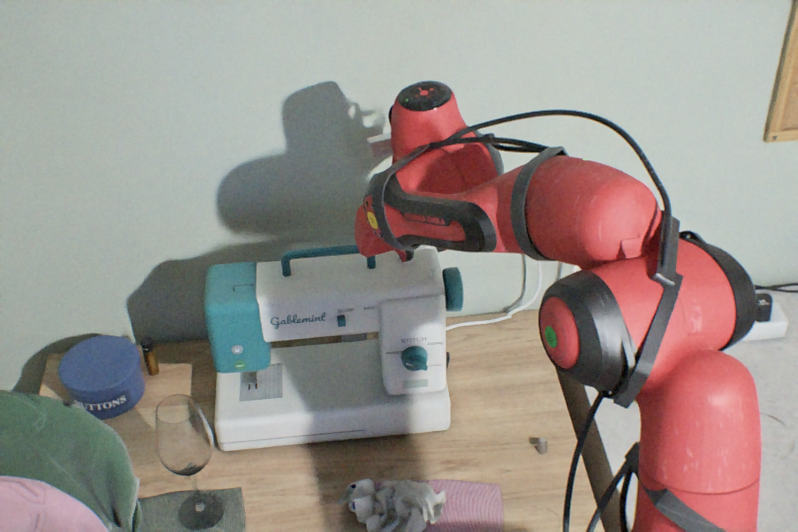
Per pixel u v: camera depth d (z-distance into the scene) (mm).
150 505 1644
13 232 1770
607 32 1634
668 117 1741
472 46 1628
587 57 1658
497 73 1661
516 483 1648
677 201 1851
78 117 1646
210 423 1773
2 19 1537
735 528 960
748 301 1010
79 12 1540
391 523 1571
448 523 1594
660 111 1732
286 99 1658
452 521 1597
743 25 1648
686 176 1819
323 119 1686
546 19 1611
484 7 1590
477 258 1892
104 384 1750
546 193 1072
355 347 1791
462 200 1167
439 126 1314
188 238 1809
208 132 1682
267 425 1680
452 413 1767
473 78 1663
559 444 1706
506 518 1598
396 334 1609
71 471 1042
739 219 1889
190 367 1878
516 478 1656
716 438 930
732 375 936
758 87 1720
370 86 1656
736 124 1761
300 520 1611
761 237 1919
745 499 955
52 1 1526
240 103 1655
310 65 1624
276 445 1712
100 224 1775
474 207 1145
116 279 1851
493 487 1643
